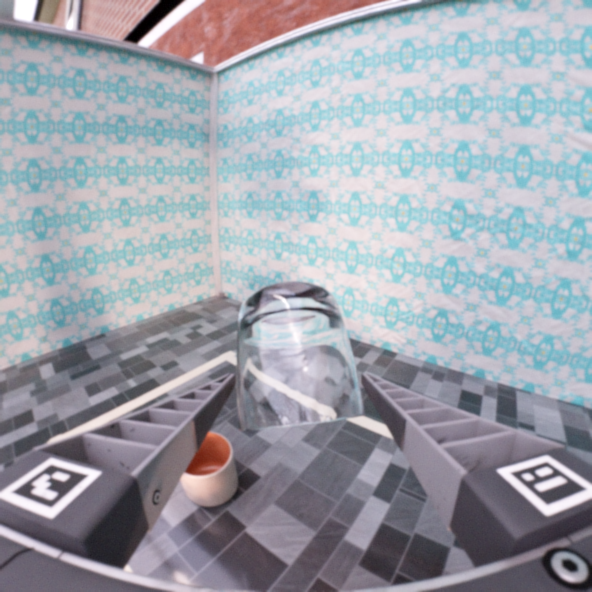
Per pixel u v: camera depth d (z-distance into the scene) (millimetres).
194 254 1004
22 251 535
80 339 708
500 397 511
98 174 657
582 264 402
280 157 787
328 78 625
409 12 451
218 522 290
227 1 913
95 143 623
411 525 282
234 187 935
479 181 496
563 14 281
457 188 529
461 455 69
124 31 1397
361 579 222
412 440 86
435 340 645
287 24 804
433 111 507
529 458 53
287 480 362
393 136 579
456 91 464
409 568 228
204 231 1017
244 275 1014
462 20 397
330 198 726
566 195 394
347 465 388
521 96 390
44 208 559
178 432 82
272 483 356
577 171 368
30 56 408
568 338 444
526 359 512
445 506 58
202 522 287
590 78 298
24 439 347
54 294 626
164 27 1202
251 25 888
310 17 748
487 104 436
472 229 532
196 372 617
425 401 113
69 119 544
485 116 447
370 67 554
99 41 511
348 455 408
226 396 143
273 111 756
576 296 421
